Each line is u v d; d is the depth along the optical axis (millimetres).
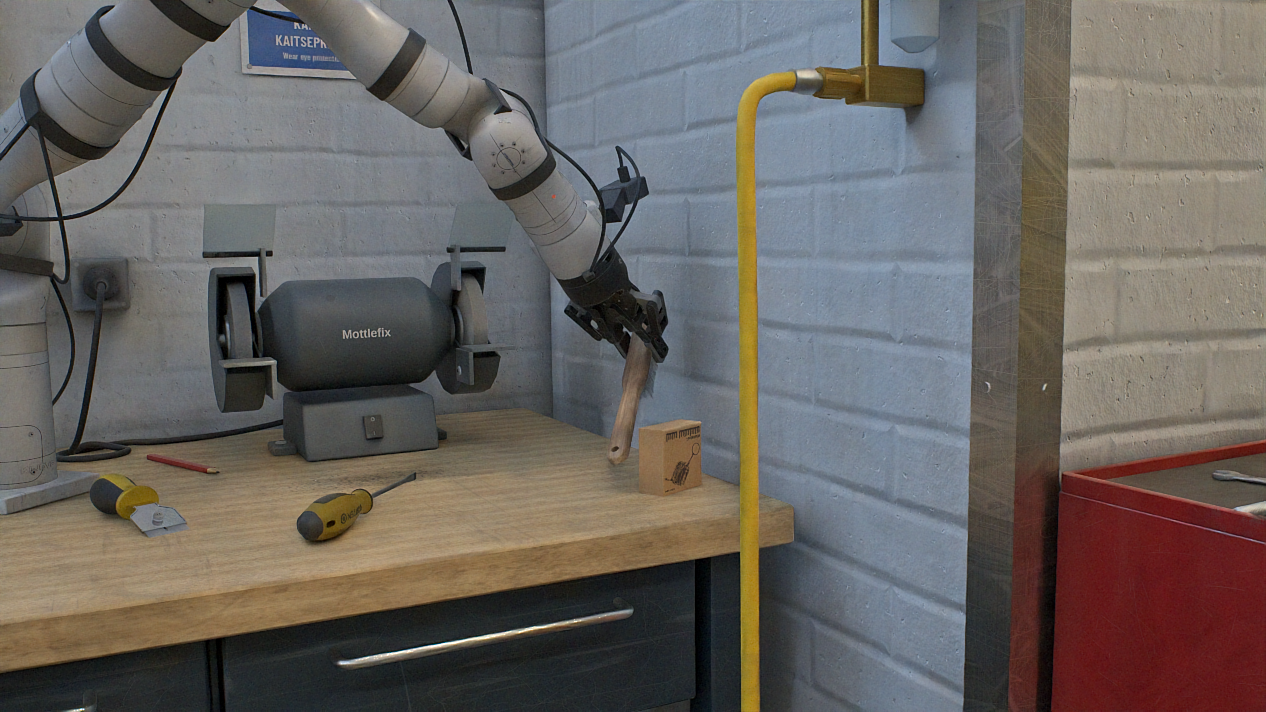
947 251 949
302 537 996
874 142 1027
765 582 1243
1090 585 882
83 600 823
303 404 1350
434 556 931
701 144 1309
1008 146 877
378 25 1014
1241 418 1028
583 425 1674
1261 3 987
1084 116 895
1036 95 865
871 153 1032
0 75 1392
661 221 1411
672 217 1384
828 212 1097
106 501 1062
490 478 1235
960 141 927
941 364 965
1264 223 1017
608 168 1540
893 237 1011
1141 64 920
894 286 1015
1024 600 912
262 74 1538
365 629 935
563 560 981
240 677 890
